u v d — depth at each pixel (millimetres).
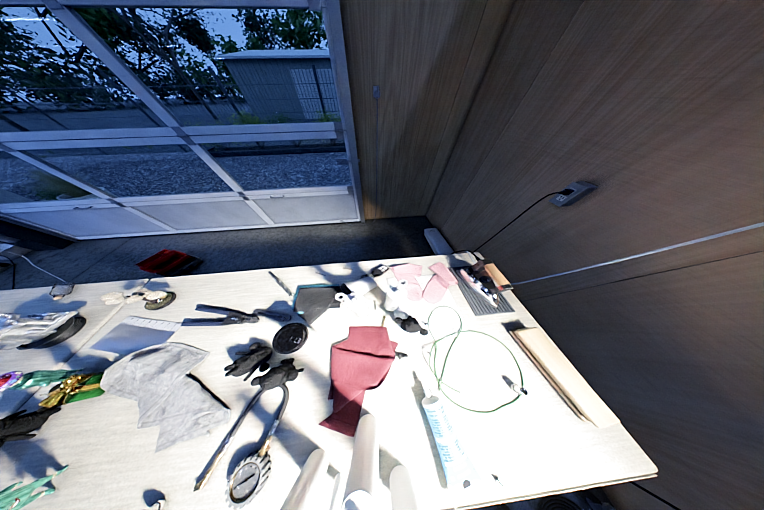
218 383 422
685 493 520
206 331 513
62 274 1651
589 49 589
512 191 959
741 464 429
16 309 575
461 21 850
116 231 1963
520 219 934
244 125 1125
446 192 1677
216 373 437
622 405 632
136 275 1628
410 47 912
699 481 493
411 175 1679
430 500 298
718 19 385
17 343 439
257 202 1767
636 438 608
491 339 486
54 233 1881
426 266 687
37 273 1665
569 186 660
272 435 348
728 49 379
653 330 537
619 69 531
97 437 358
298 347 385
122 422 374
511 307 544
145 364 429
